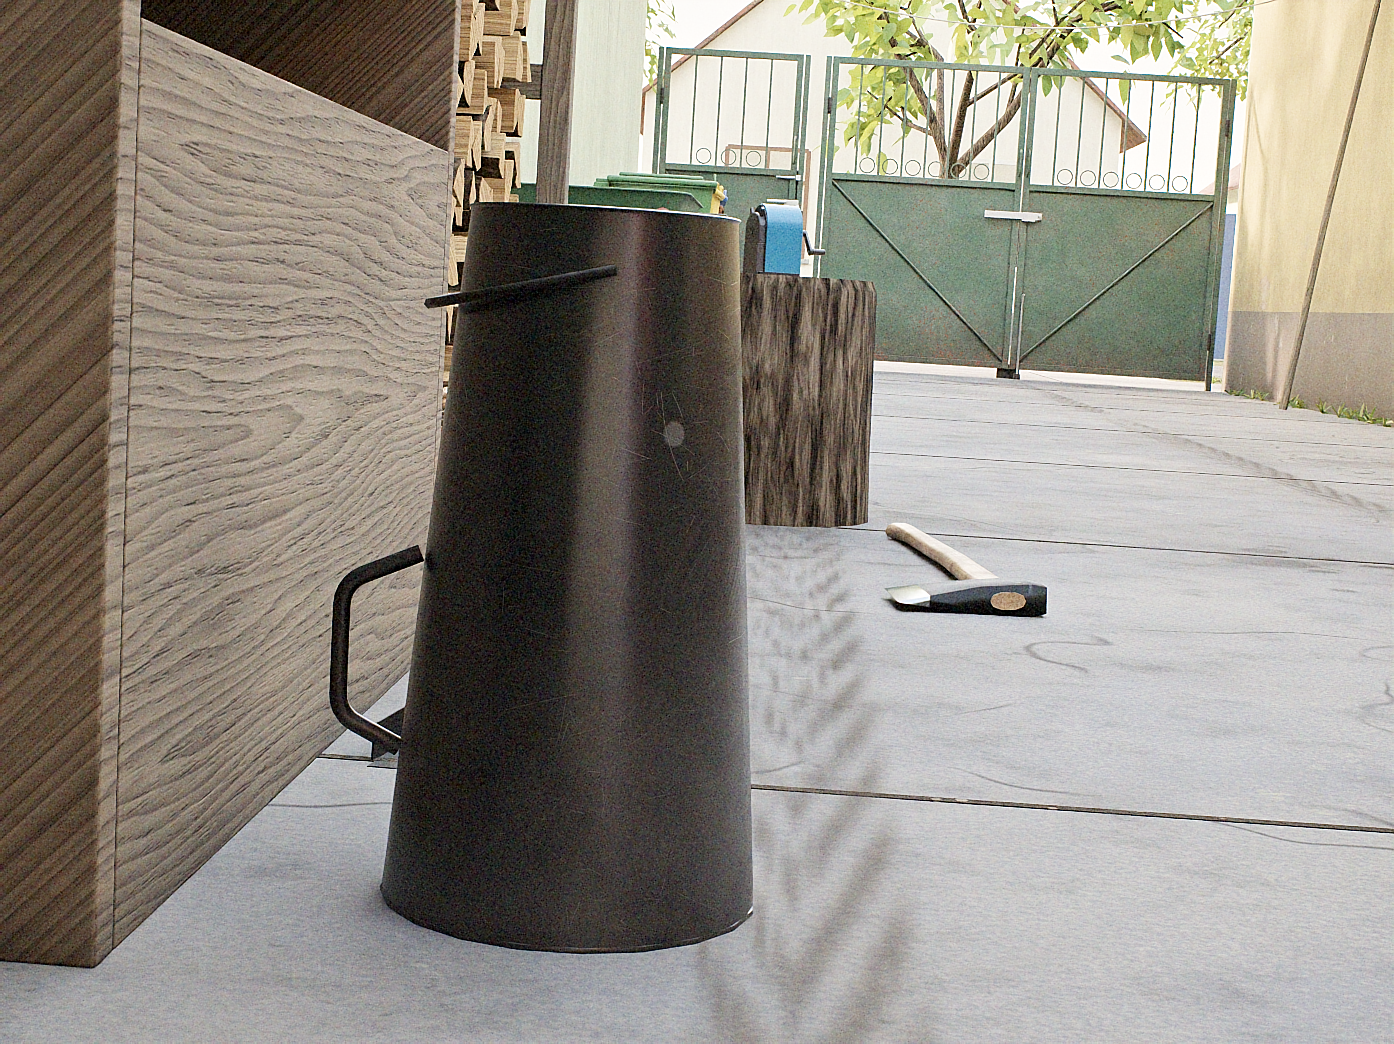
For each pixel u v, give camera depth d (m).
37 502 1.048
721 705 1.190
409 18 1.971
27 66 1.025
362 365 1.646
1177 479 5.035
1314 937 1.262
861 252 12.555
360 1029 1.011
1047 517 3.860
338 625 1.220
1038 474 4.922
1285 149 11.308
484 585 1.158
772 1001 1.089
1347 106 10.055
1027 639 2.374
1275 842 1.493
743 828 1.220
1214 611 2.706
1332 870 1.424
